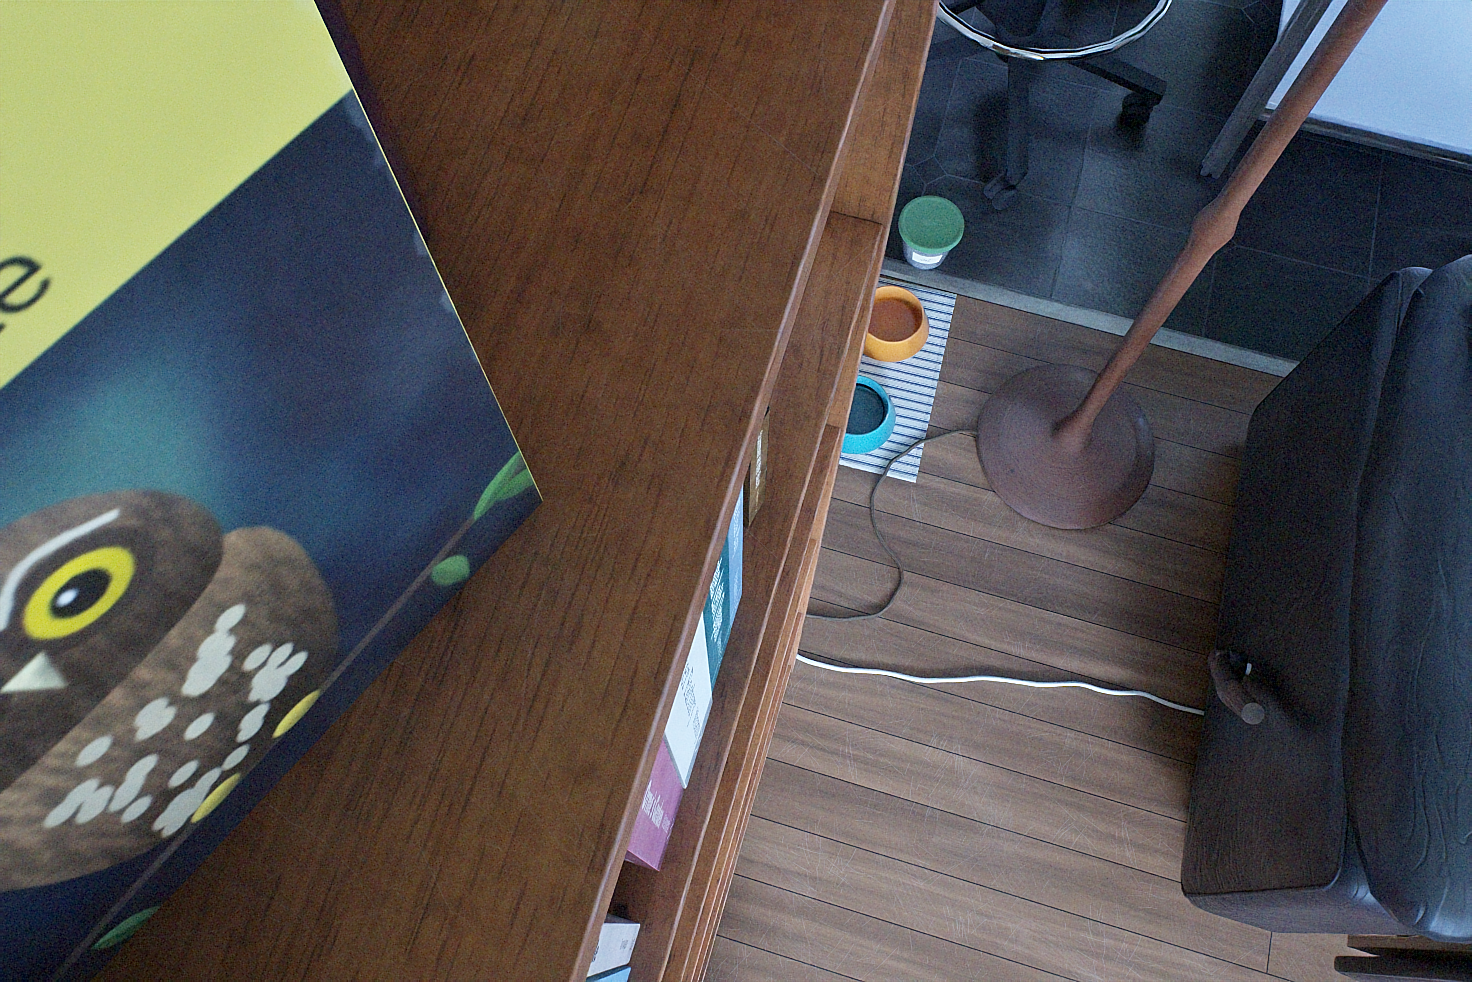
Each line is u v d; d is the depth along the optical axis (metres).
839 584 1.807
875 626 1.783
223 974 0.206
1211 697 1.640
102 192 0.103
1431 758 1.128
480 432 0.195
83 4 0.091
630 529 0.236
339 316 0.143
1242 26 2.211
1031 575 1.814
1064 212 2.058
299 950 0.207
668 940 0.487
